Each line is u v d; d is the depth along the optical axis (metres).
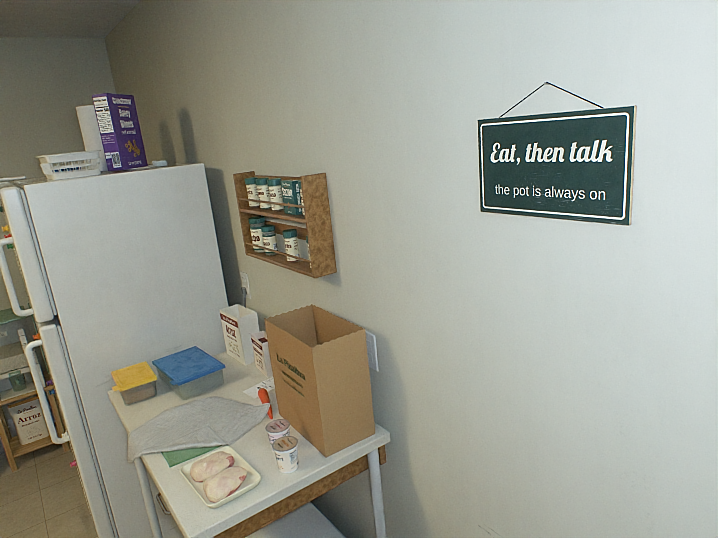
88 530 2.475
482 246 1.059
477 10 0.934
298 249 1.679
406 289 1.301
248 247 1.898
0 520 2.602
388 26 1.131
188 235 2.051
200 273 2.106
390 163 1.235
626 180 0.780
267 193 1.735
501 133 0.944
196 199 2.046
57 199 1.763
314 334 1.654
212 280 2.141
